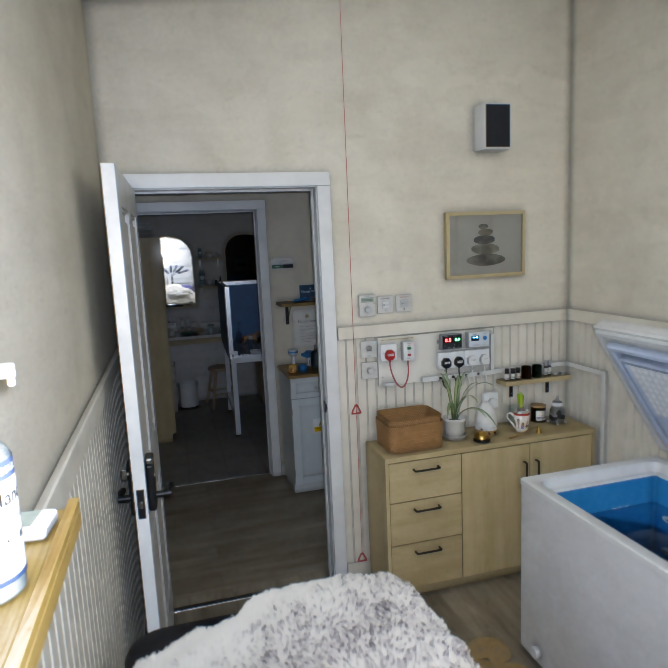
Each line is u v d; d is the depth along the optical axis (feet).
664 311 8.736
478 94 9.822
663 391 7.407
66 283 4.884
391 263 9.804
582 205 10.246
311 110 9.108
